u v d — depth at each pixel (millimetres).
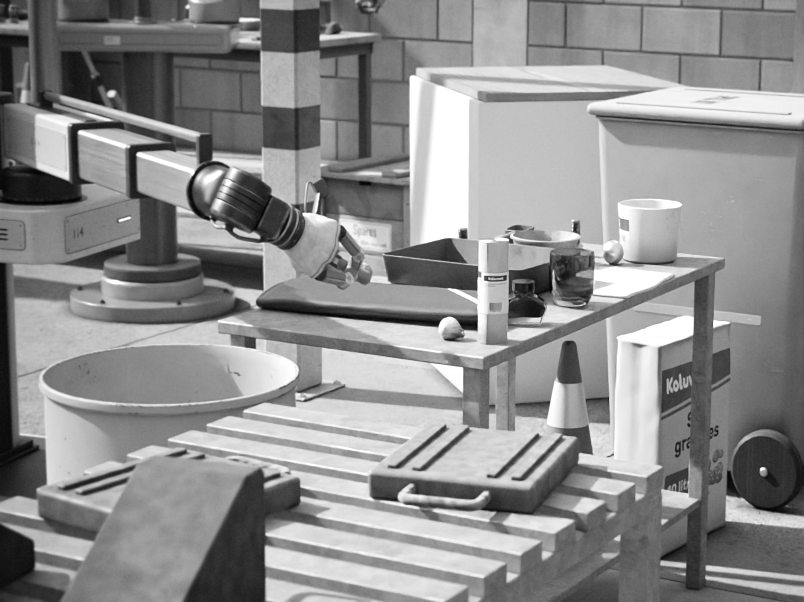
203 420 2750
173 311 6228
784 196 4279
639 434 4045
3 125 3558
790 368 4366
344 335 3075
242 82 10198
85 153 3230
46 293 6649
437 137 5537
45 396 2849
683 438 4087
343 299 3208
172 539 1800
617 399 4066
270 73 5210
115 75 10579
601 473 2380
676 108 4366
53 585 1950
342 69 9899
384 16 9732
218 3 6264
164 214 6351
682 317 4250
